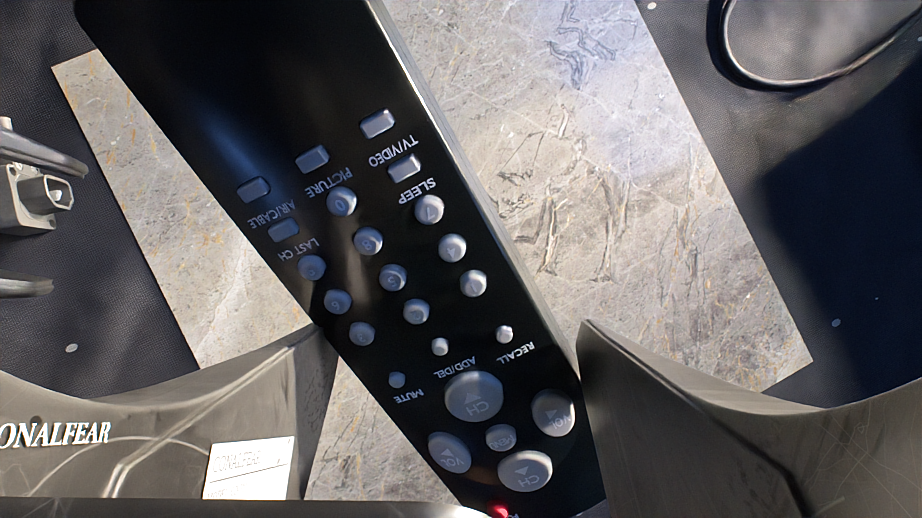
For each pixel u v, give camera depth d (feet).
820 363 1.410
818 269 1.427
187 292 1.227
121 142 1.230
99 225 1.216
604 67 1.385
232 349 1.231
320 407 0.443
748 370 1.381
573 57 1.377
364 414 1.258
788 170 1.434
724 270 1.390
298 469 0.396
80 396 1.189
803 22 1.467
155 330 1.217
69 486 0.175
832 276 1.430
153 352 1.213
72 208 1.212
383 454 1.258
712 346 1.373
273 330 1.245
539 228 1.337
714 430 0.249
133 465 0.202
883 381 1.429
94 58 1.234
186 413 0.243
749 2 1.451
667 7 1.421
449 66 1.335
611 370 0.397
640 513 0.347
